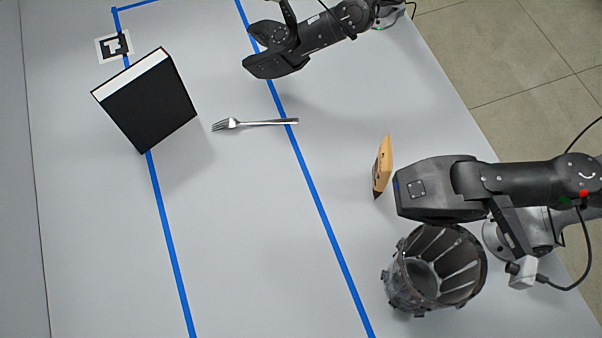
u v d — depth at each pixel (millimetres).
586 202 543
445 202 536
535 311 779
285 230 852
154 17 1099
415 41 1051
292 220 861
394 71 1013
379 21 1059
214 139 943
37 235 846
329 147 930
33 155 933
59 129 960
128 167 917
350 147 929
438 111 964
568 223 695
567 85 1901
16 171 847
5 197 779
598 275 1545
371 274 813
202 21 1090
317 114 966
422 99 979
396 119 957
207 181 900
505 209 520
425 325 773
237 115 968
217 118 966
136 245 844
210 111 974
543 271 810
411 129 946
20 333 690
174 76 824
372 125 951
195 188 894
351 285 805
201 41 1062
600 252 1580
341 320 779
